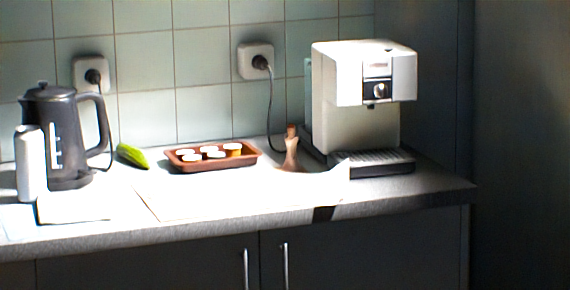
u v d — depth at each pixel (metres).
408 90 3.088
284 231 2.944
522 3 3.358
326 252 2.990
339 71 3.029
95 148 3.147
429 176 3.112
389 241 3.036
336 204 2.924
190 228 2.826
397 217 3.027
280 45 3.450
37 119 3.025
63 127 3.036
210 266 2.906
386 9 3.529
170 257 2.870
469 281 3.818
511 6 3.415
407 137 3.642
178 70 3.377
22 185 2.951
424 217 3.050
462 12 3.603
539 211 3.382
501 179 3.564
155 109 3.383
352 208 2.939
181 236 2.823
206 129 3.441
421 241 3.063
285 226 2.897
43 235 2.748
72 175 3.062
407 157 3.126
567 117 3.203
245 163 3.211
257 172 3.152
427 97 3.632
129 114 3.364
